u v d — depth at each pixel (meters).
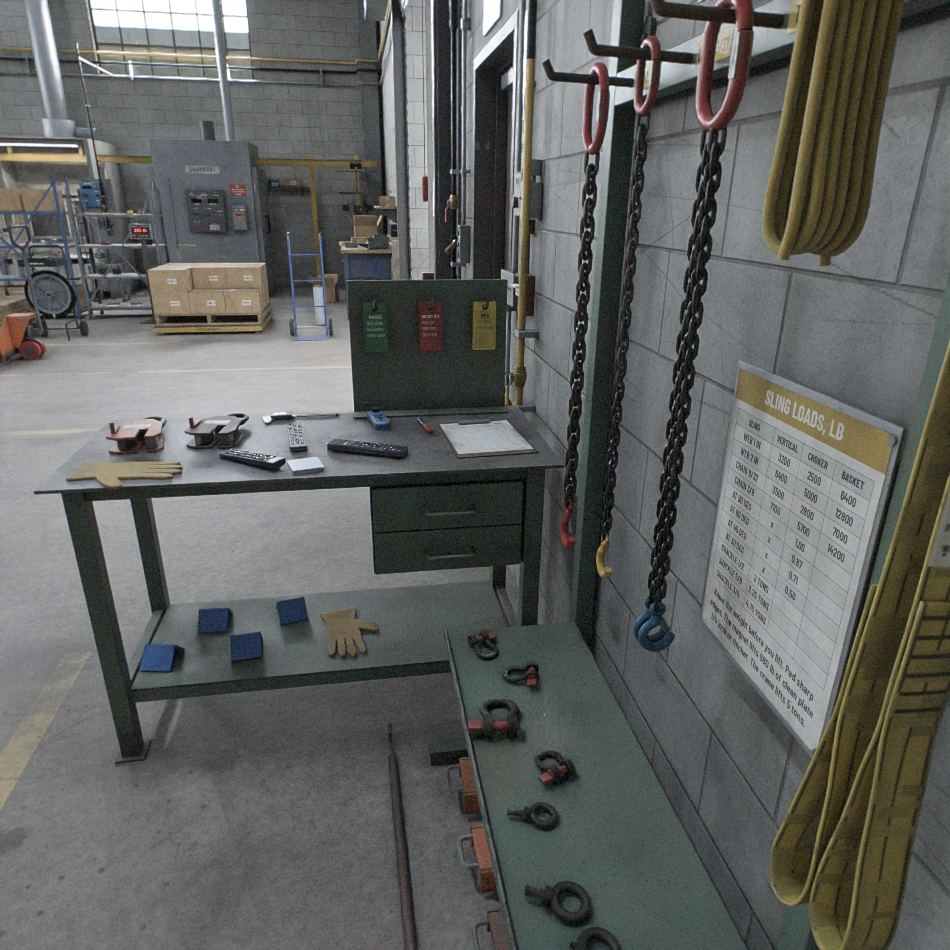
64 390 5.792
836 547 0.806
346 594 2.435
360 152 12.145
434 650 2.138
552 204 2.109
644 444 1.510
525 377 2.407
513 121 2.534
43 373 6.335
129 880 1.648
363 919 1.565
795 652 0.895
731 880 1.228
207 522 3.468
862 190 0.680
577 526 1.817
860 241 0.834
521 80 2.303
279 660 2.083
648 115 1.107
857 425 0.761
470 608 2.360
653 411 1.454
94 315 9.455
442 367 2.253
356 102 11.852
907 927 0.816
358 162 11.295
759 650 0.979
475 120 3.314
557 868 1.183
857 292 0.844
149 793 1.889
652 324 1.437
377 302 2.143
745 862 1.177
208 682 1.985
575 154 1.870
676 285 1.320
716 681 1.245
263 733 2.105
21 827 1.782
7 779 1.928
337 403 5.515
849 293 0.858
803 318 0.949
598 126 1.296
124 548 3.202
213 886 1.636
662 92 1.230
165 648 2.046
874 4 0.620
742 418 0.991
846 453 0.781
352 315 2.145
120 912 1.574
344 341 7.922
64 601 2.778
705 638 1.278
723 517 1.059
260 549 3.208
